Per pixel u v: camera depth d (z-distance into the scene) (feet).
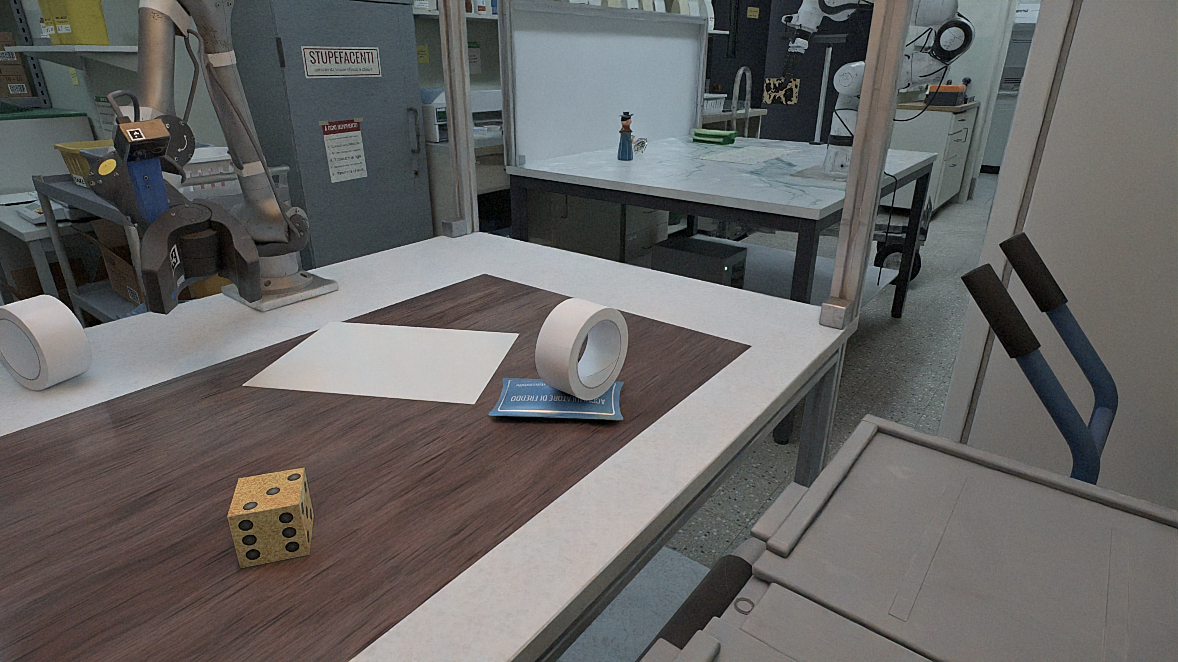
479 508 1.908
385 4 7.695
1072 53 3.356
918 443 1.384
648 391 2.583
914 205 10.220
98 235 6.935
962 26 6.610
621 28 9.891
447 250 4.462
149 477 2.041
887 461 1.327
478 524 1.843
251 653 1.442
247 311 3.379
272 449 2.190
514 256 4.335
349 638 1.480
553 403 2.382
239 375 2.695
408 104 8.266
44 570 1.671
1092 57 3.313
